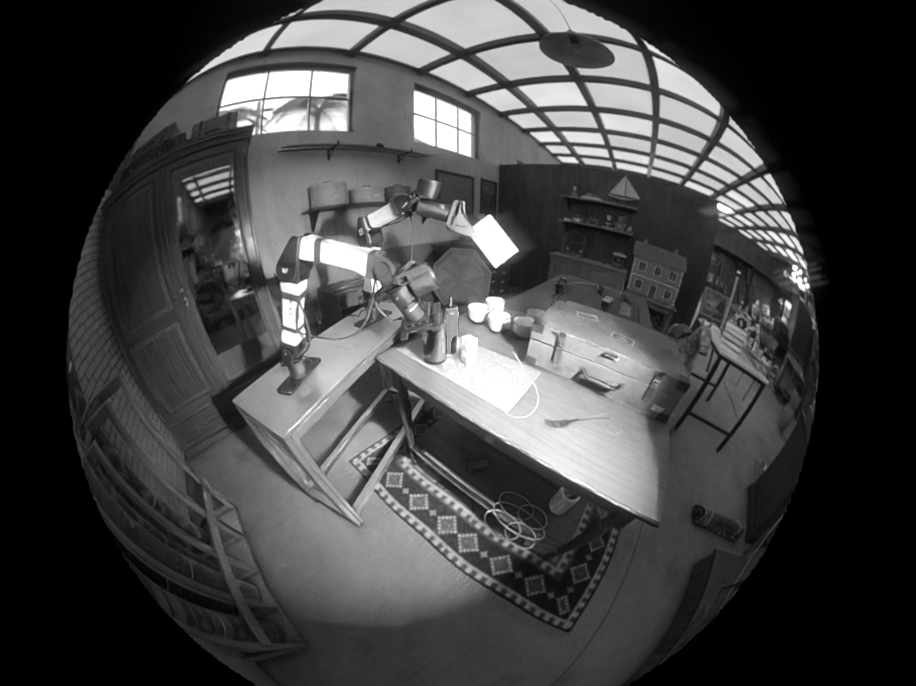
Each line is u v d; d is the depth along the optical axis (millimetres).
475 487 953
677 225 1837
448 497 1089
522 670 314
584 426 548
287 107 2809
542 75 1289
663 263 2023
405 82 1471
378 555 822
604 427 537
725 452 929
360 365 781
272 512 911
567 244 2974
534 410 605
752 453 748
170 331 807
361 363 785
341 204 1584
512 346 896
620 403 607
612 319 765
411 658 407
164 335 776
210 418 1164
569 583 646
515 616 563
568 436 526
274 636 301
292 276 477
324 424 1492
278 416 551
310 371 719
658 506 319
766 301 2459
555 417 583
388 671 333
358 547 844
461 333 986
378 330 974
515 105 2274
